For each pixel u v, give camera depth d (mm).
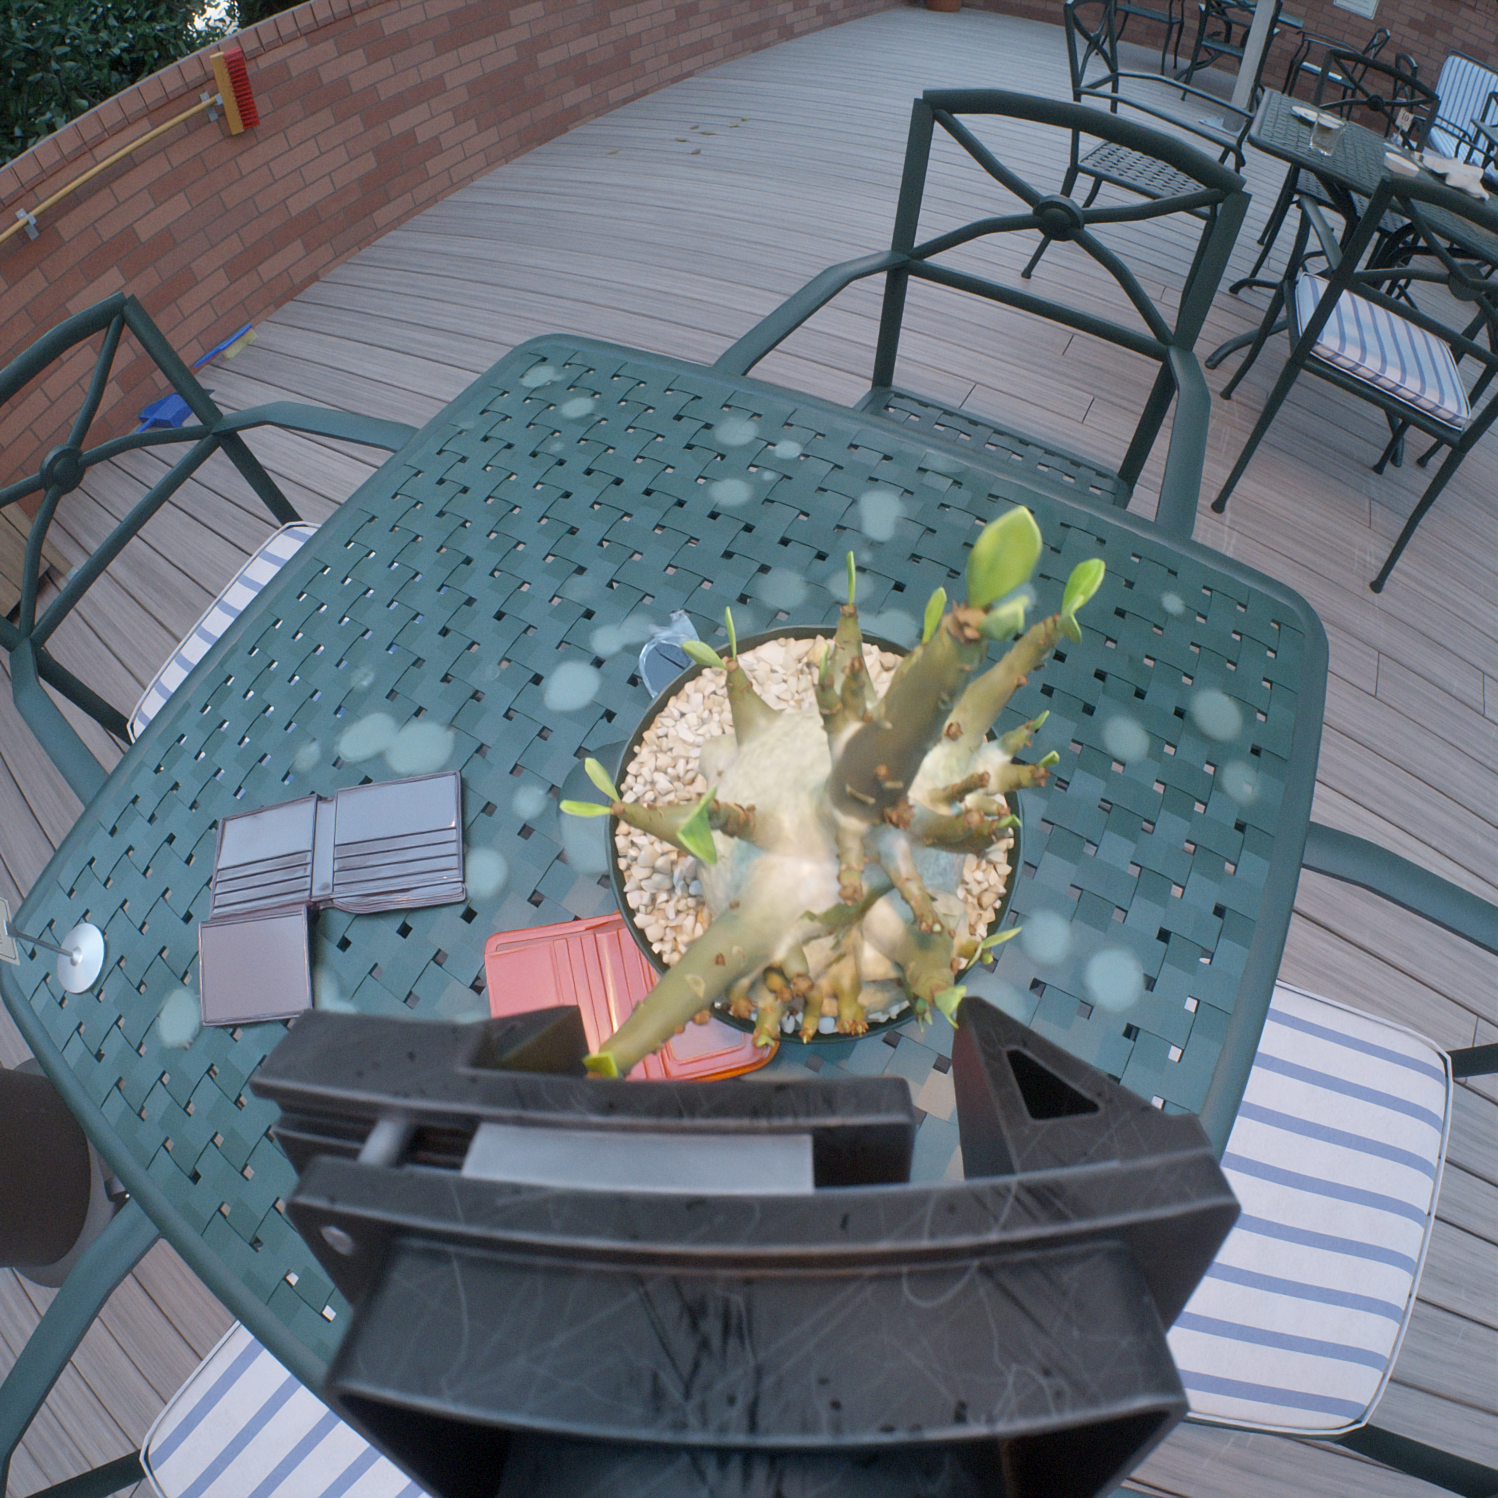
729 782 205
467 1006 437
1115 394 1765
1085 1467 59
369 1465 457
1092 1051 397
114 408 2017
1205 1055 387
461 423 712
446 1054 89
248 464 971
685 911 258
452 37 2266
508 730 530
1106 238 2238
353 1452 463
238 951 443
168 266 1920
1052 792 480
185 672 909
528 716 534
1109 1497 307
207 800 519
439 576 609
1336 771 1213
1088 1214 61
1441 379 1112
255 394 2084
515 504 645
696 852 122
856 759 136
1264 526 1520
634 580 588
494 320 2113
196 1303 880
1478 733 1217
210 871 489
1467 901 457
